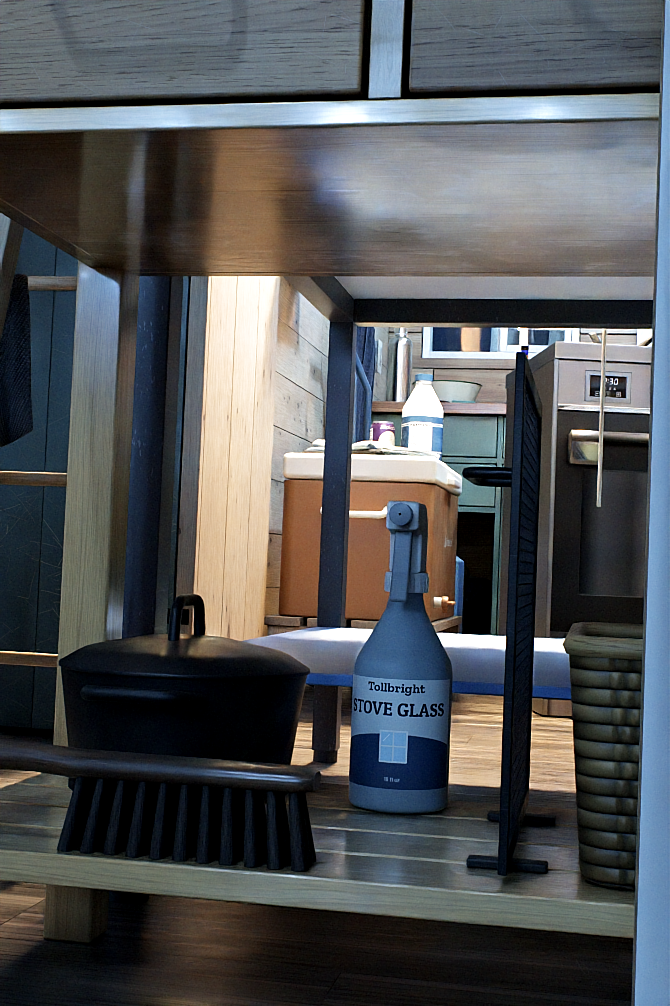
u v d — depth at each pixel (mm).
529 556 1029
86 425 1212
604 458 3254
